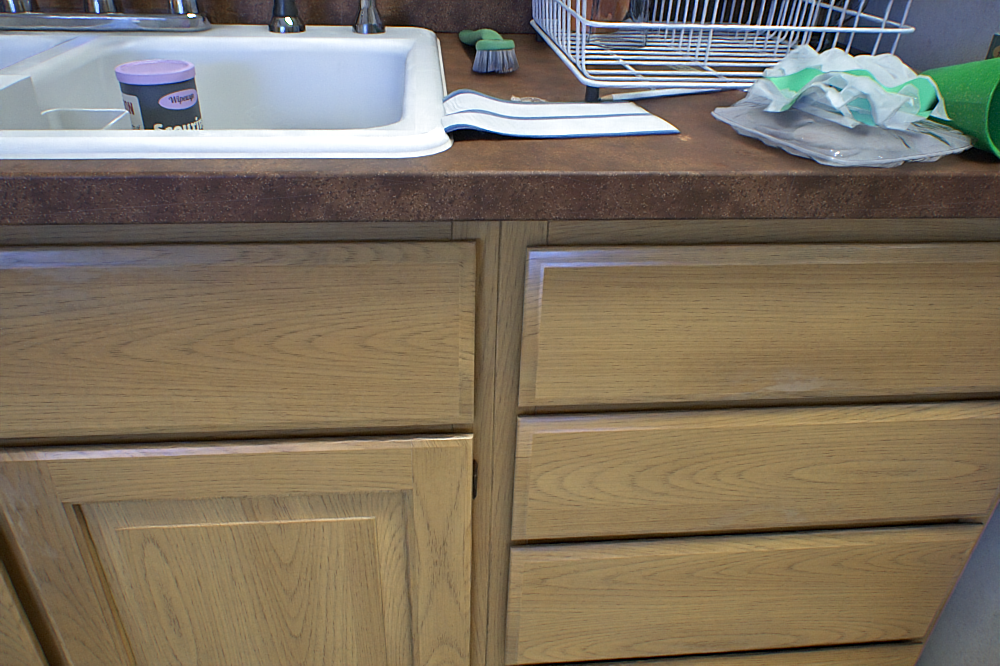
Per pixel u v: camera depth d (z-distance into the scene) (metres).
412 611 0.779
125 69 0.778
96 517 0.682
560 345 0.620
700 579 0.788
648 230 0.595
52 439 0.649
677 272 0.594
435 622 0.786
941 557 0.806
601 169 0.535
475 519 0.743
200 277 0.560
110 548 0.702
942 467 0.734
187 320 0.577
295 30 0.941
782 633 0.850
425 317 0.595
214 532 0.695
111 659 0.773
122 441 0.656
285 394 0.621
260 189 0.516
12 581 0.732
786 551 0.778
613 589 0.784
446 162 0.539
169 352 0.591
